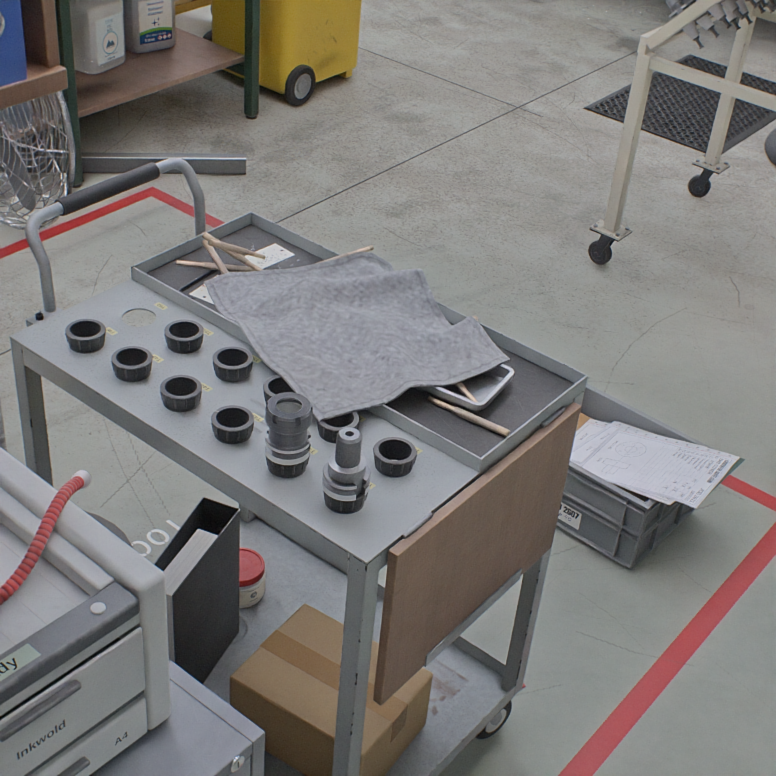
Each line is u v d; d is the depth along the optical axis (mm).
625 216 4210
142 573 1339
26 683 1239
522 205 4215
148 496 2864
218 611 2221
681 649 2609
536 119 4820
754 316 3742
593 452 2871
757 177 4551
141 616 1348
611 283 3834
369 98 4854
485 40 5486
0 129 2013
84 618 1298
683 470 2762
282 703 2062
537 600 2161
